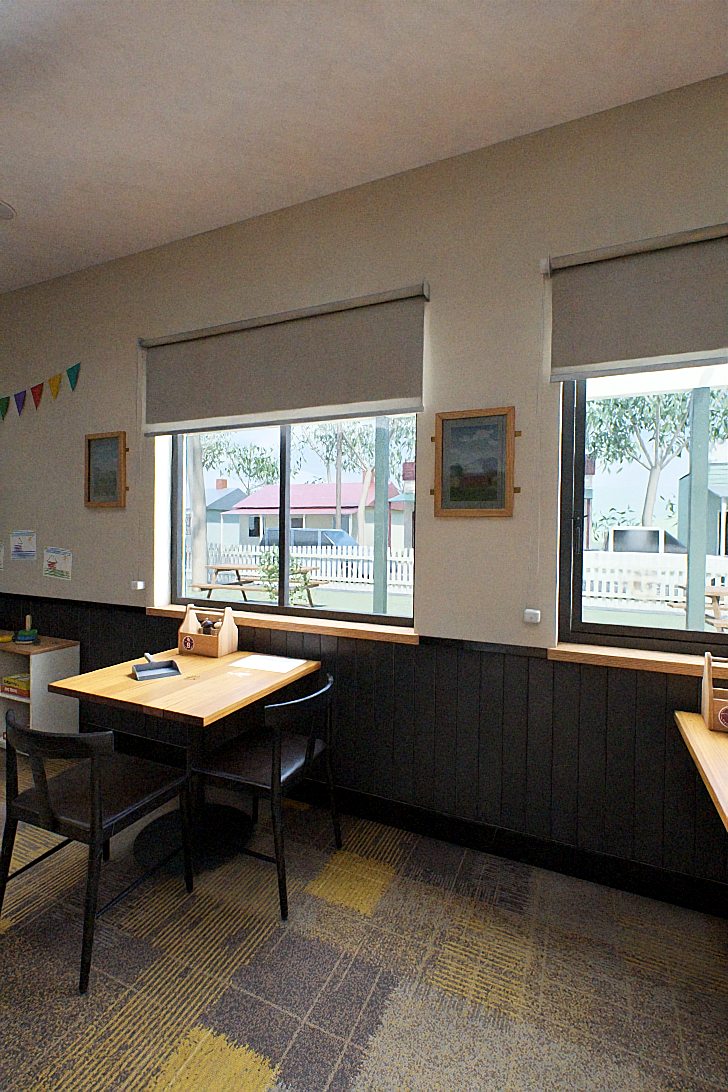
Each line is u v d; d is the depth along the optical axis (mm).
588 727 1960
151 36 1652
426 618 2231
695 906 1807
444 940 1663
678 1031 1368
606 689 1933
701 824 1807
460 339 2156
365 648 2357
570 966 1569
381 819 2317
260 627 2607
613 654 1909
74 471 3197
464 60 1723
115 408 3038
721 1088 1229
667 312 1807
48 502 3307
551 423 2007
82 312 3153
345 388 2350
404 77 1790
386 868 2014
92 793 1496
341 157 2178
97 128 2036
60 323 3241
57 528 3271
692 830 1819
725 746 1476
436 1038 1341
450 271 2172
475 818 2148
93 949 1610
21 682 2966
